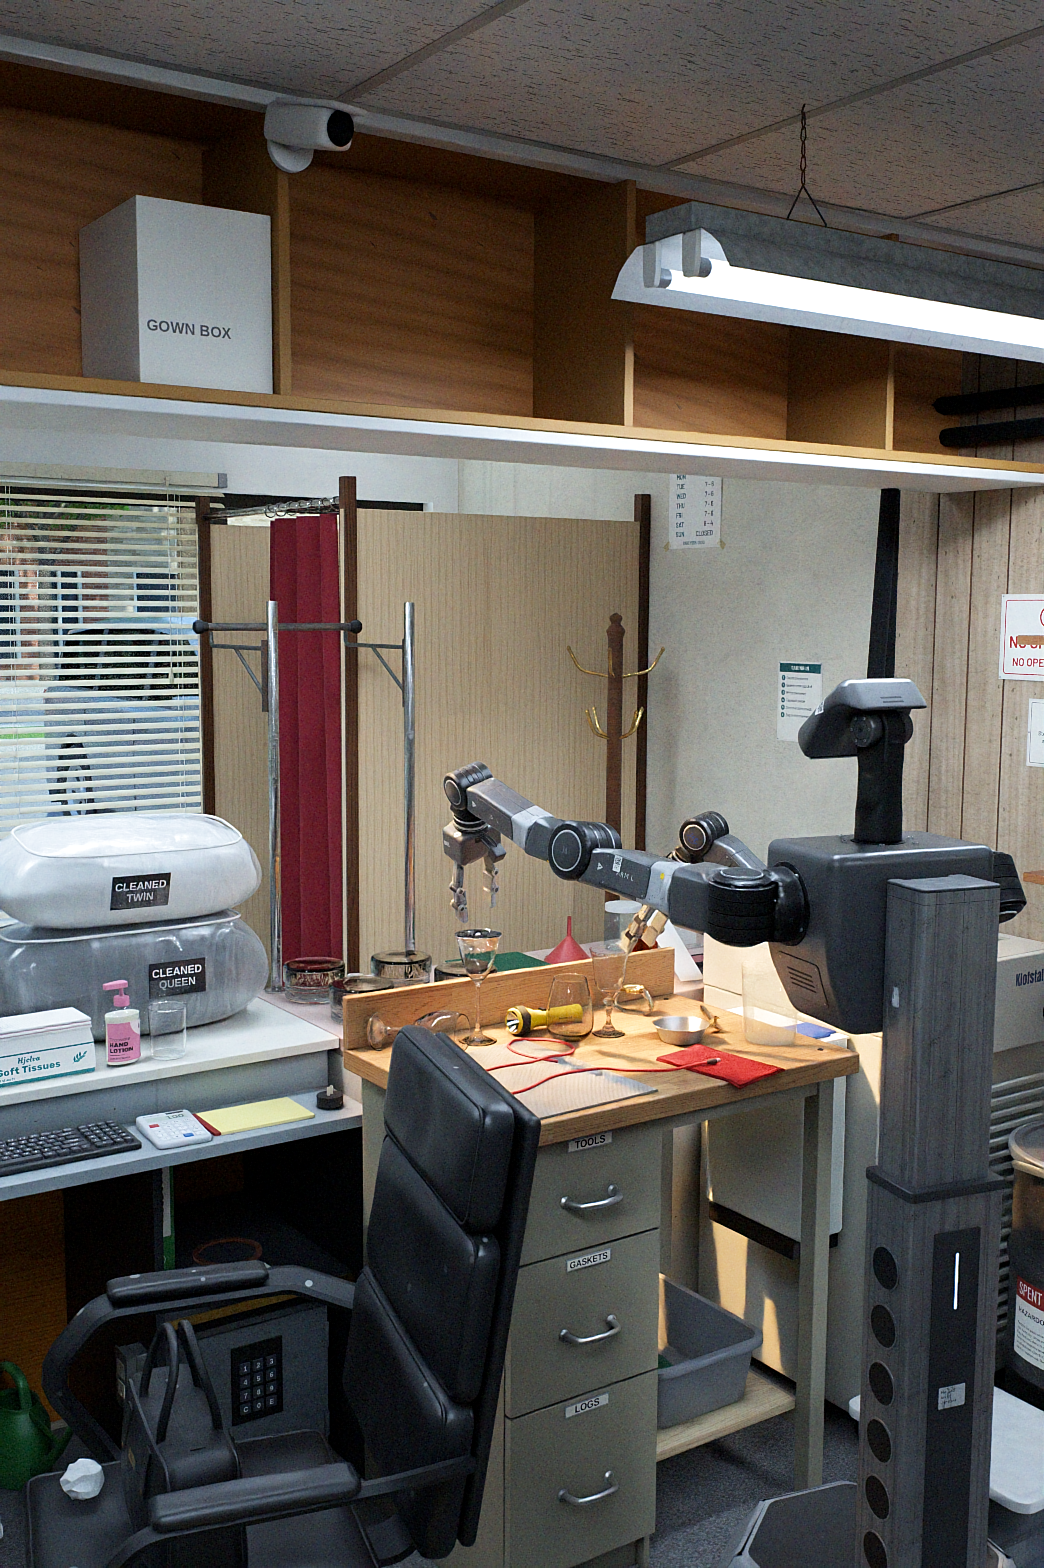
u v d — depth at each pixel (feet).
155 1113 9.636
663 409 10.016
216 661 15.667
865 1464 7.491
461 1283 6.339
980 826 11.687
